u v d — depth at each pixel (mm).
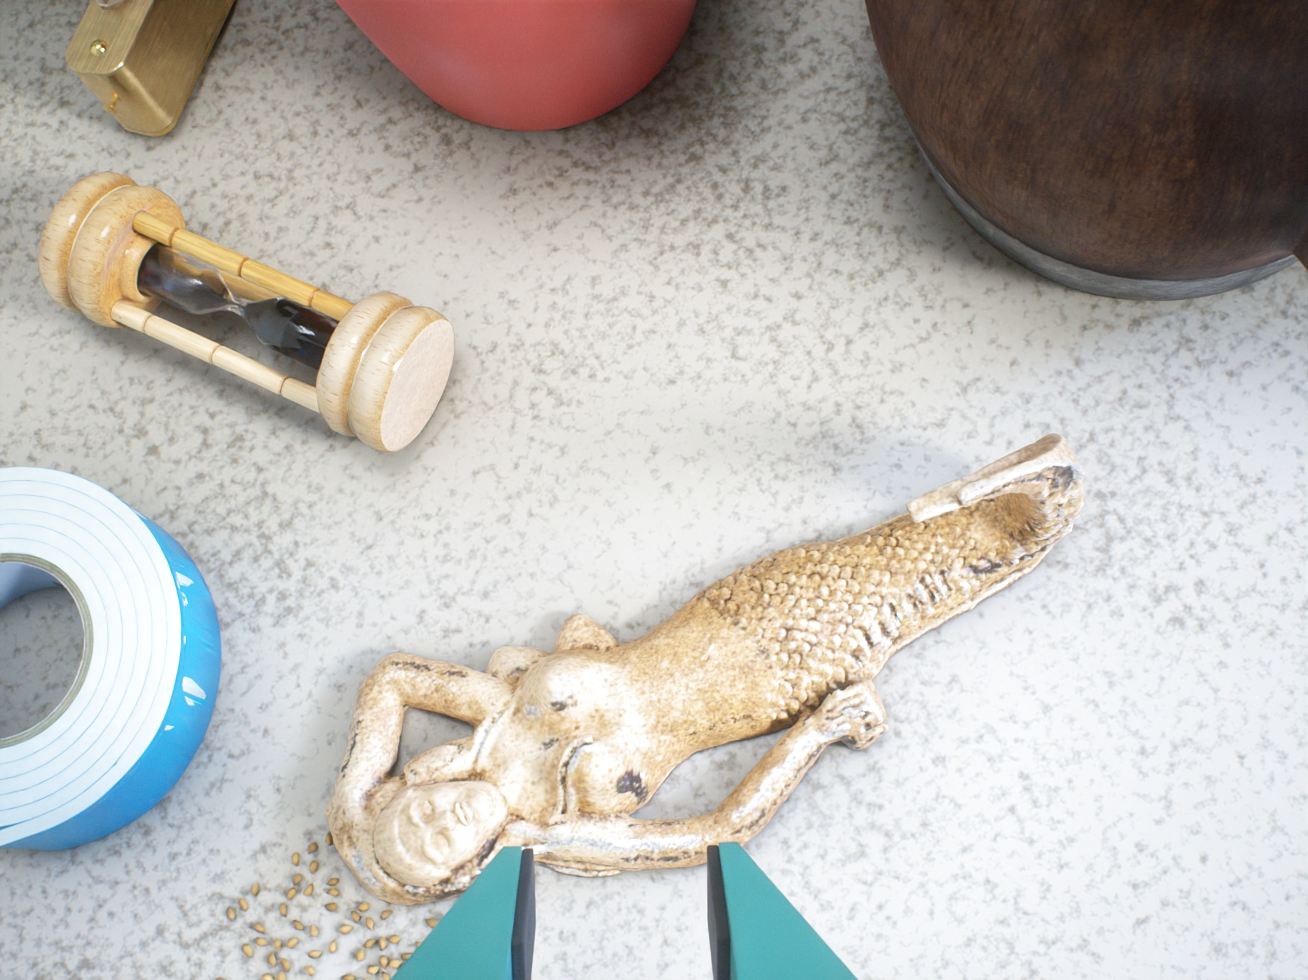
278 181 417
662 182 404
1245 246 329
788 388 387
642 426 389
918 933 352
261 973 366
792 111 405
